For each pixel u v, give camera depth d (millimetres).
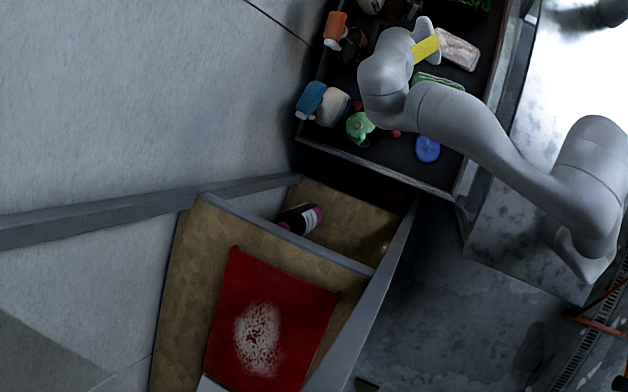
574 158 264
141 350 719
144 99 505
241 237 639
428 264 1697
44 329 431
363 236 1124
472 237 892
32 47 301
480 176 1585
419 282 1716
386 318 1785
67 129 393
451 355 1663
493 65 788
